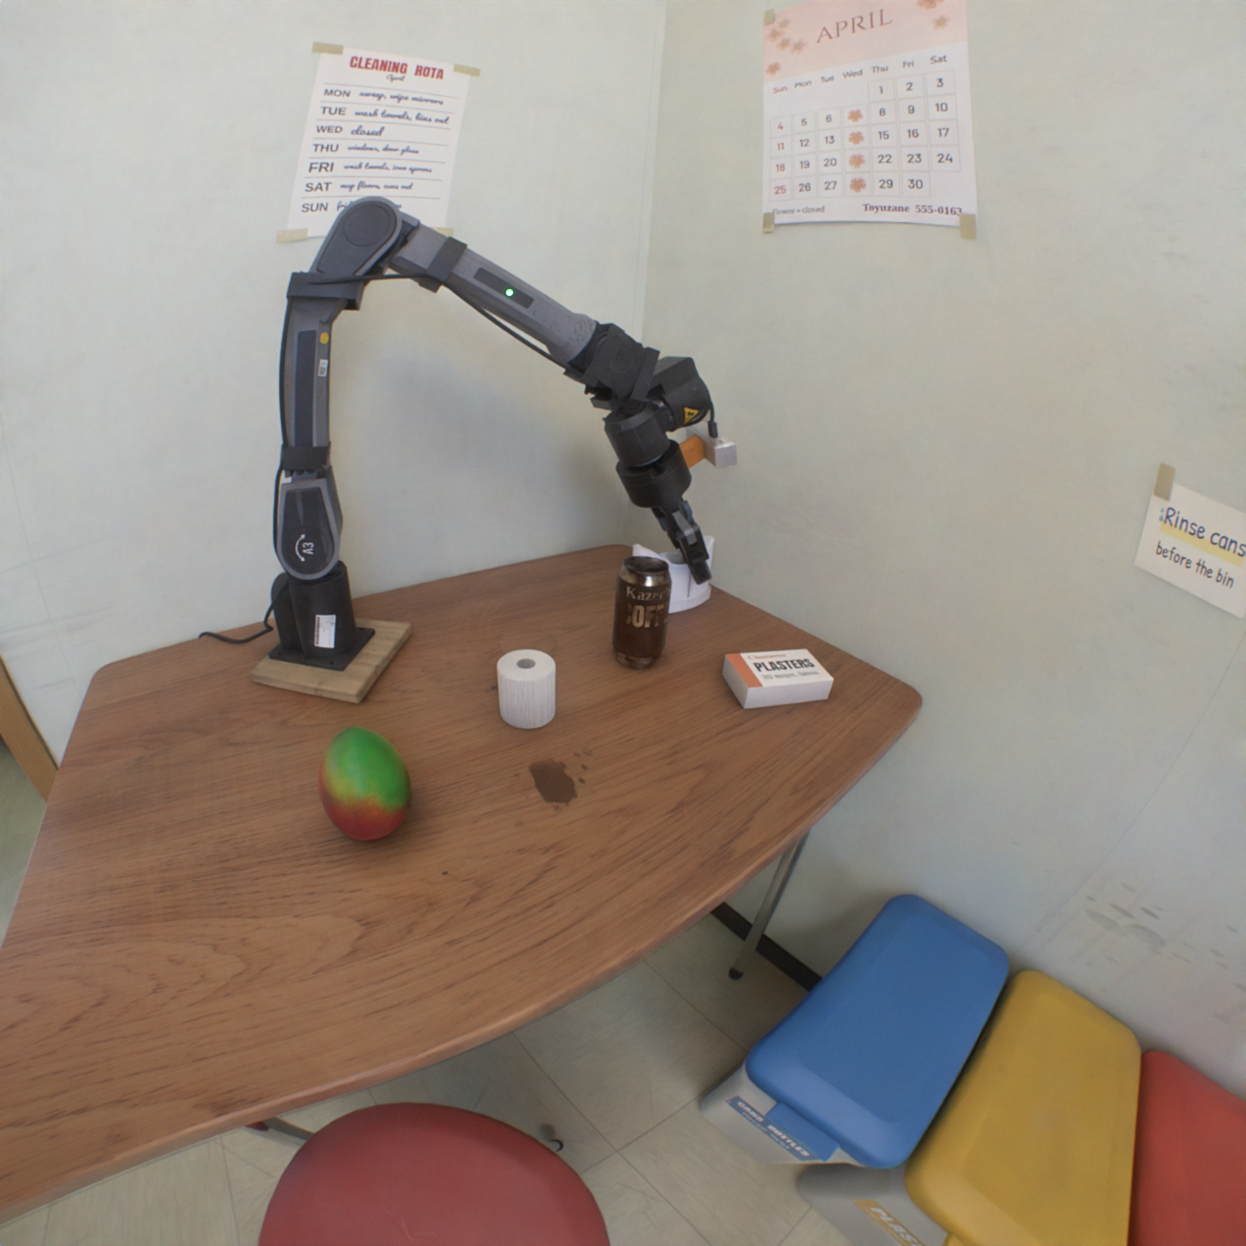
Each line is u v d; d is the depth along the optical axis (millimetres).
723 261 597
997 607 435
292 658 440
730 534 722
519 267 591
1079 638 357
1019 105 212
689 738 422
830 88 354
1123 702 314
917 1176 184
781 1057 338
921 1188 173
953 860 502
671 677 506
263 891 226
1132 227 191
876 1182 227
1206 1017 174
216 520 472
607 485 839
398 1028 172
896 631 545
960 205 321
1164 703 272
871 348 481
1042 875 390
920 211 361
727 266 595
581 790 360
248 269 373
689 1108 518
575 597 659
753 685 457
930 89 268
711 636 589
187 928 177
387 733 391
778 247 525
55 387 259
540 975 220
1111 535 311
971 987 363
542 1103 517
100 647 391
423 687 456
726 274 602
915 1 214
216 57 199
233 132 264
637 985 770
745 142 487
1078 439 319
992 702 452
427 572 696
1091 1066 211
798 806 350
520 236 569
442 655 510
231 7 175
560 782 365
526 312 410
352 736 261
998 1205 135
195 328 362
